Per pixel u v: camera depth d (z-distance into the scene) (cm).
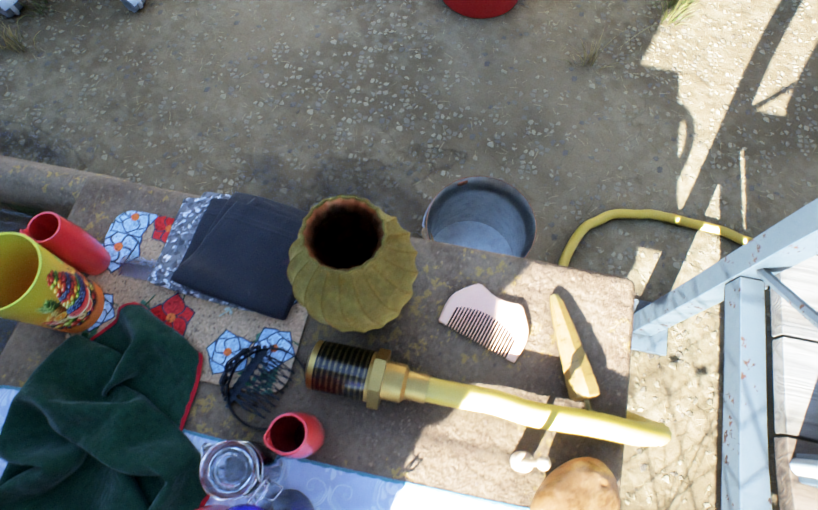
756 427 75.3
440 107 151.7
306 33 161.3
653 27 163.2
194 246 60.2
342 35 161.1
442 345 57.6
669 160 145.6
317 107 151.5
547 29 162.3
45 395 51.2
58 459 50.0
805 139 148.6
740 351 79.6
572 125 149.6
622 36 161.7
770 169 144.9
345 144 147.0
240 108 151.2
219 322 58.1
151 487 51.9
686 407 121.5
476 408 51.6
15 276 53.1
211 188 141.8
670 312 107.8
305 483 52.4
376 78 155.3
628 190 142.1
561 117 150.6
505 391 55.8
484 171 144.1
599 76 155.9
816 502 69.3
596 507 46.2
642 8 166.1
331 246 55.5
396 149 146.5
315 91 153.5
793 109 152.4
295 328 57.9
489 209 128.7
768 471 73.1
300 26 162.3
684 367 124.9
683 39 161.6
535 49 159.4
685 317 108.6
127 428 51.7
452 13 164.5
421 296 59.6
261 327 57.9
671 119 150.6
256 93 153.1
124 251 61.1
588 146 147.1
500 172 144.0
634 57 158.7
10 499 50.2
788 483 70.5
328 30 161.8
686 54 159.4
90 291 56.0
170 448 51.5
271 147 146.5
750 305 82.0
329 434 54.2
